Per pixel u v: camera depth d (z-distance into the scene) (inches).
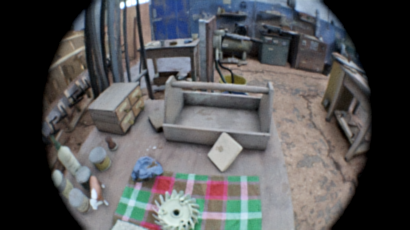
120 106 24.73
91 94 99.26
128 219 15.04
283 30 108.37
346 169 47.29
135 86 29.08
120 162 22.14
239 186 19.32
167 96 23.64
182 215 15.46
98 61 39.21
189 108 31.97
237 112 30.70
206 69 37.46
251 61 138.01
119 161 22.27
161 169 21.01
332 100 72.34
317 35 110.28
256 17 124.36
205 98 31.19
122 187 18.82
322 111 80.24
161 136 26.59
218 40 43.27
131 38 153.25
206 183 19.85
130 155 23.31
